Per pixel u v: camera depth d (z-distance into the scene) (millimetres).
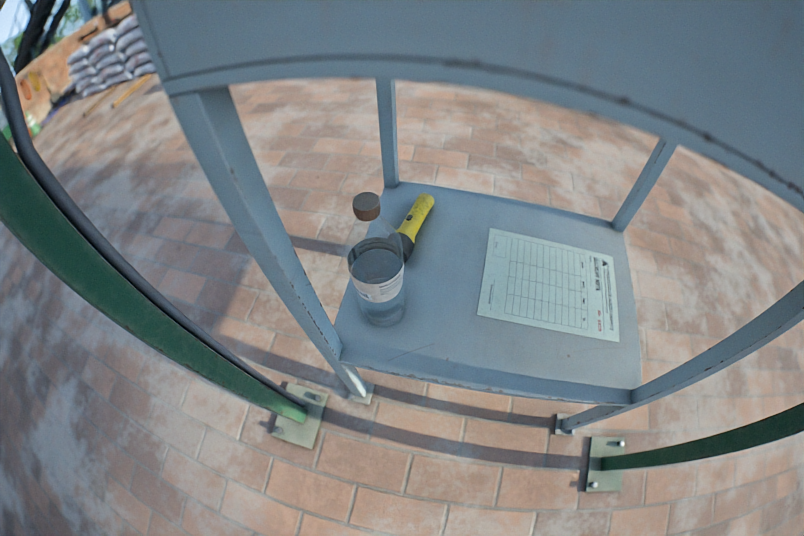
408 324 580
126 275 250
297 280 343
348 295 612
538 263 648
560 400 501
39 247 135
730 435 306
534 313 588
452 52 113
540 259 654
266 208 257
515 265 646
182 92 145
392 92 560
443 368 536
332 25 109
